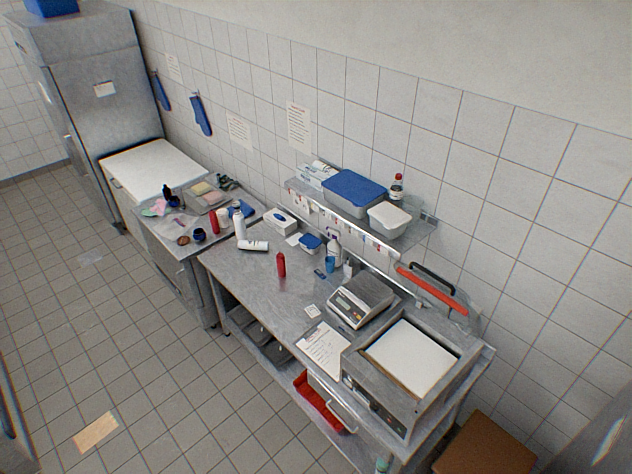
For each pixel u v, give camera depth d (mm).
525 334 1777
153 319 3328
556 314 1612
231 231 2799
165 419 2685
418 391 1641
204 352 3072
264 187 3006
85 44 3173
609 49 1104
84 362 3037
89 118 3452
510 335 1846
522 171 1448
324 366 1974
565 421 1832
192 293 2825
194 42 2805
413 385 1662
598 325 1498
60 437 2615
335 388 1889
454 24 1391
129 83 3536
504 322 1837
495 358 1988
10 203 4690
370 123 1900
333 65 1909
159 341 3161
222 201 3074
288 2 1943
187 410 2727
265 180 2944
